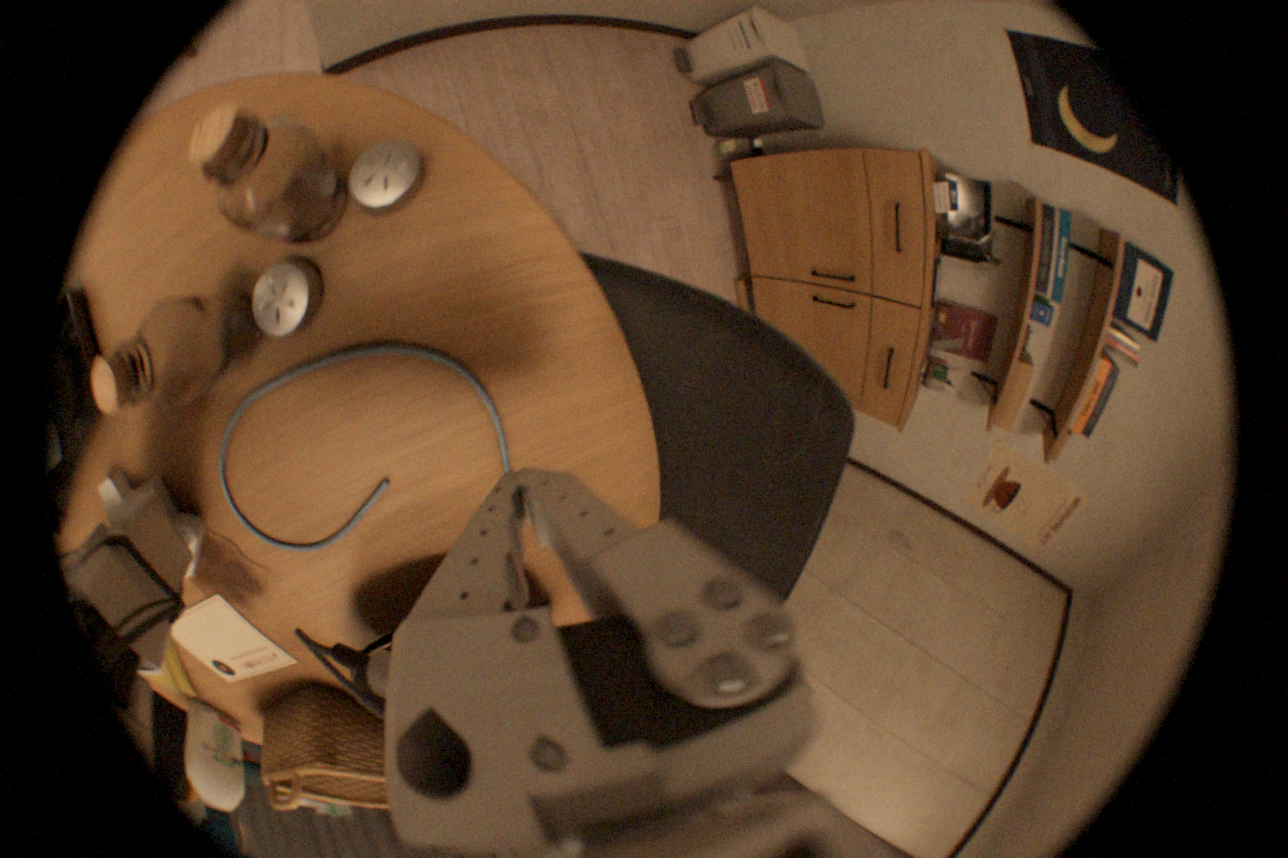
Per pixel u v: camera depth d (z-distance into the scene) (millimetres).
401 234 105
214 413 59
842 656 867
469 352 153
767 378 169
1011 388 546
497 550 65
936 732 432
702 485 275
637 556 53
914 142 467
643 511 291
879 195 529
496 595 53
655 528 59
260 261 58
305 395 100
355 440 127
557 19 345
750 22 353
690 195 939
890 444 1286
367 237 94
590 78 548
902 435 1200
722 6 340
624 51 526
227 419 67
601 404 218
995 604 653
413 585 176
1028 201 243
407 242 109
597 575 53
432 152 92
